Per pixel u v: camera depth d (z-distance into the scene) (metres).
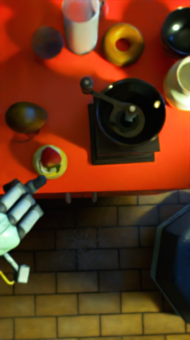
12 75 0.820
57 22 0.836
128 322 1.605
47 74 0.822
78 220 1.650
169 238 1.433
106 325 1.601
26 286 1.613
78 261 1.629
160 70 0.828
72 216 1.651
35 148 0.802
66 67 0.824
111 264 1.631
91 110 0.804
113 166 0.801
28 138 0.804
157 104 0.655
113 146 0.703
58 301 1.608
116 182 0.798
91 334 1.596
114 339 1.596
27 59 0.825
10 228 0.473
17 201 0.558
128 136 0.692
